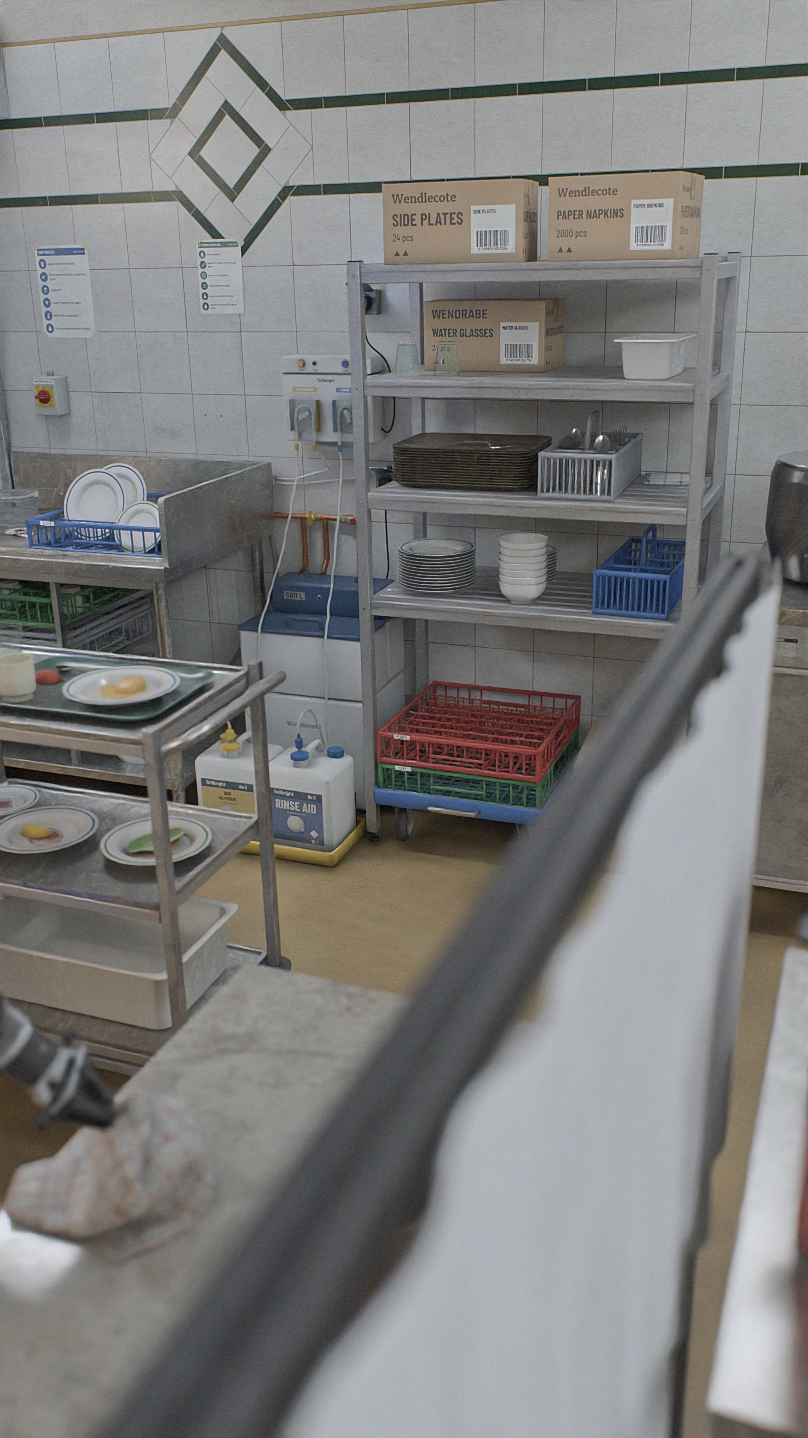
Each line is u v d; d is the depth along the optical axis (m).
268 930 2.779
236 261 3.946
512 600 3.504
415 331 3.731
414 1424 0.431
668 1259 0.996
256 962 2.776
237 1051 1.651
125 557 3.669
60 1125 2.620
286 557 4.244
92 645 4.093
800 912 3.392
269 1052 1.647
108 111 3.932
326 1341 0.417
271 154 3.791
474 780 3.791
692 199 3.120
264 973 1.830
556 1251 0.666
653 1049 0.879
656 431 3.661
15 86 4.015
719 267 3.028
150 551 3.694
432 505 3.412
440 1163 0.513
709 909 1.033
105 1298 1.263
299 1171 0.457
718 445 3.530
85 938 2.906
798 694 3.024
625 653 3.927
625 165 3.447
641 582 3.441
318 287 3.880
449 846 3.815
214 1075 1.604
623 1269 0.909
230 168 3.852
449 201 3.221
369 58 3.594
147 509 3.715
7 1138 2.585
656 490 3.430
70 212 4.096
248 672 2.566
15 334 4.328
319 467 4.087
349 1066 1.615
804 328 3.425
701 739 0.946
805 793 3.102
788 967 1.490
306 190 3.790
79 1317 1.241
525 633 4.026
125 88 3.885
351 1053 1.642
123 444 4.323
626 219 3.081
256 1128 1.504
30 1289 1.276
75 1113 1.368
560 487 3.446
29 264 4.216
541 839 0.711
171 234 3.996
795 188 3.317
